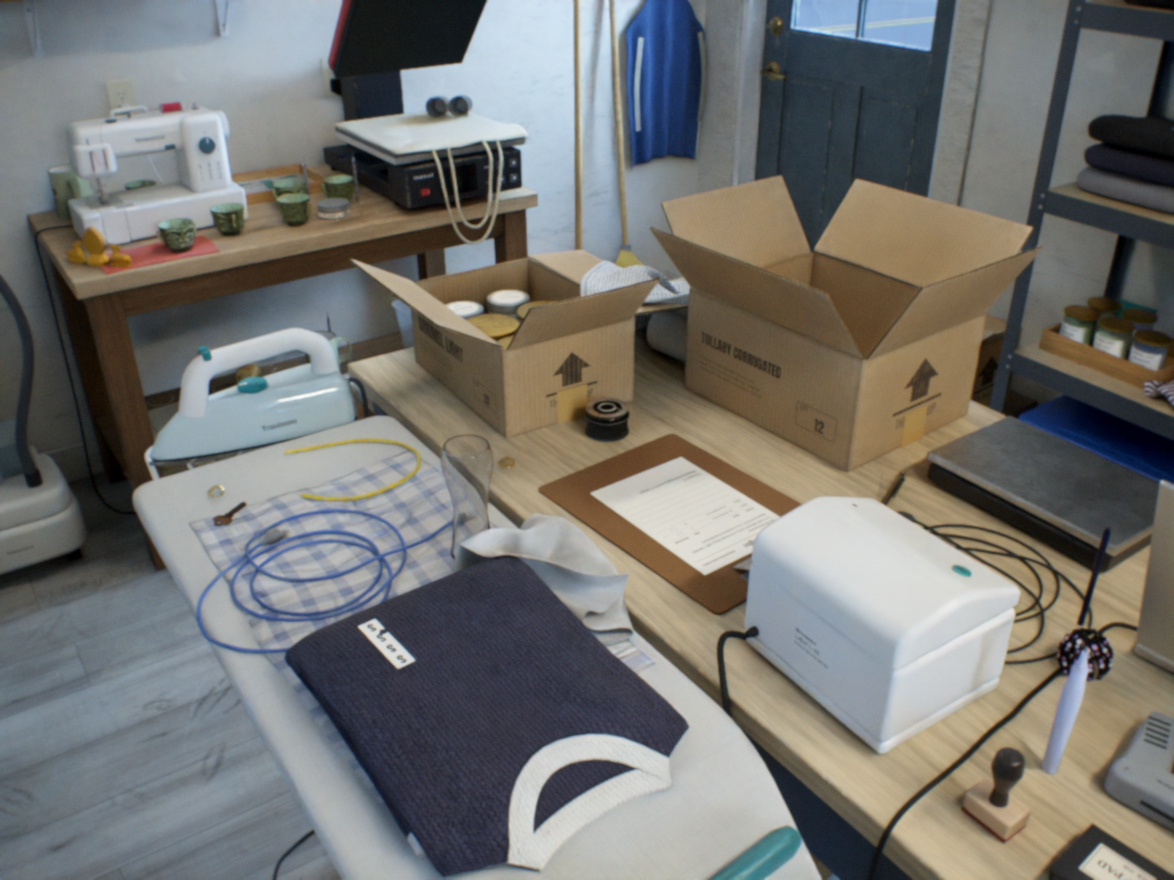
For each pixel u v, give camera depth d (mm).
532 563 1119
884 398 1308
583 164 3646
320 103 3025
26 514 2523
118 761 2078
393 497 1274
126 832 1922
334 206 2594
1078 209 2252
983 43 2797
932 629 848
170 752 2101
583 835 829
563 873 797
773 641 985
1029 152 2793
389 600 1020
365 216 2634
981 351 2674
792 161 3648
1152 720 901
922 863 806
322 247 2526
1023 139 2797
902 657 842
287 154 3030
